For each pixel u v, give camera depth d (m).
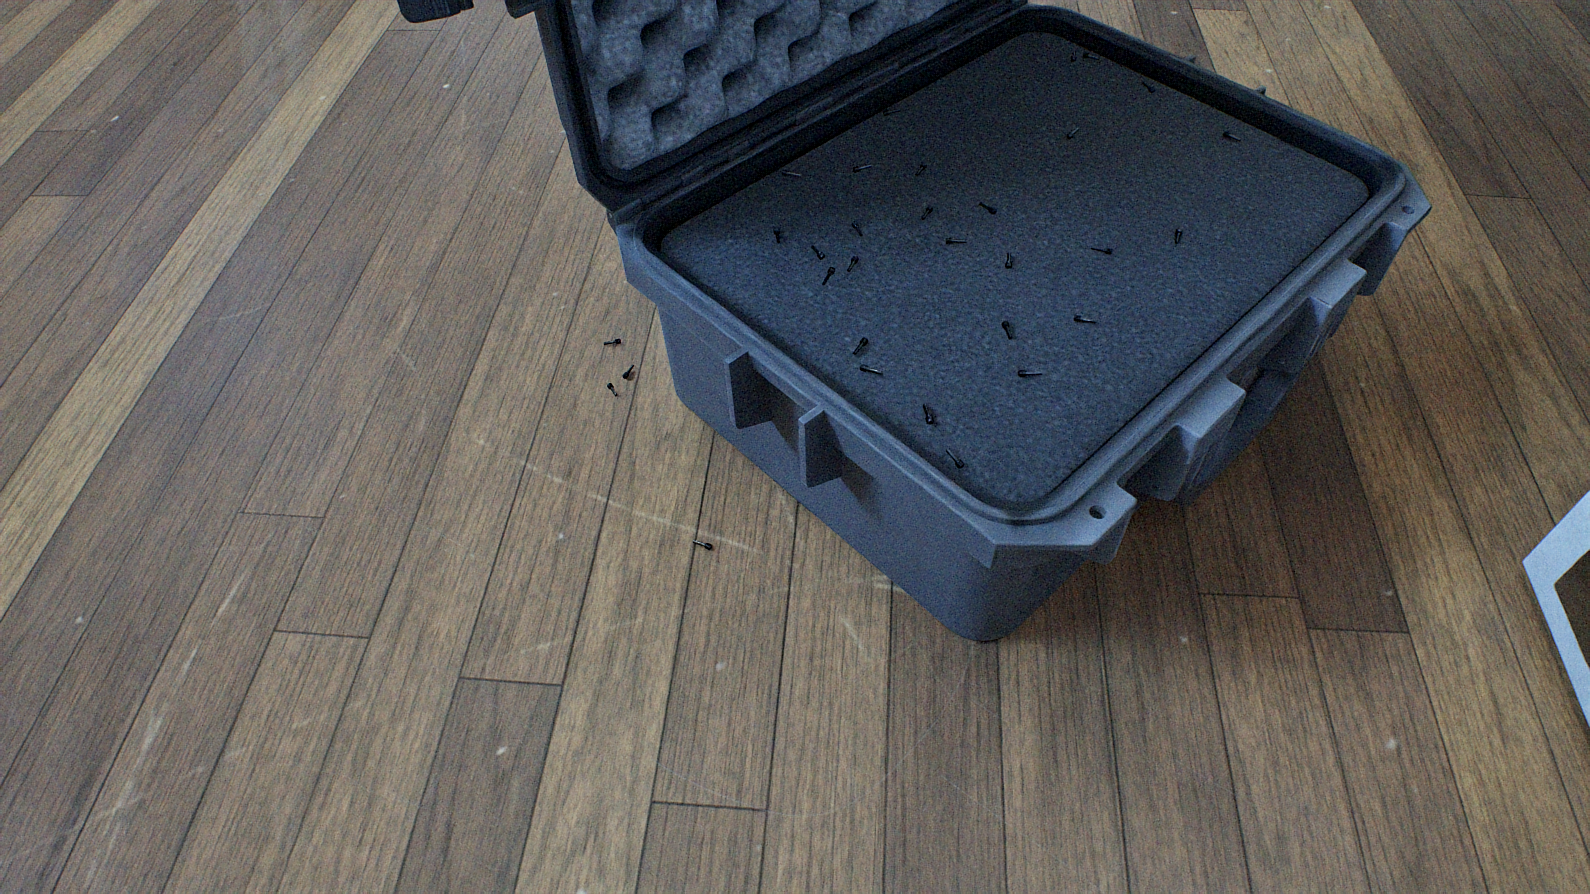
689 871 0.478
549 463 0.639
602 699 0.536
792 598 0.574
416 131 0.883
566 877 0.477
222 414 0.671
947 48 0.695
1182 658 0.545
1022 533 0.442
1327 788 0.497
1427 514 0.603
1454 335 0.701
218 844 0.486
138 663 0.551
